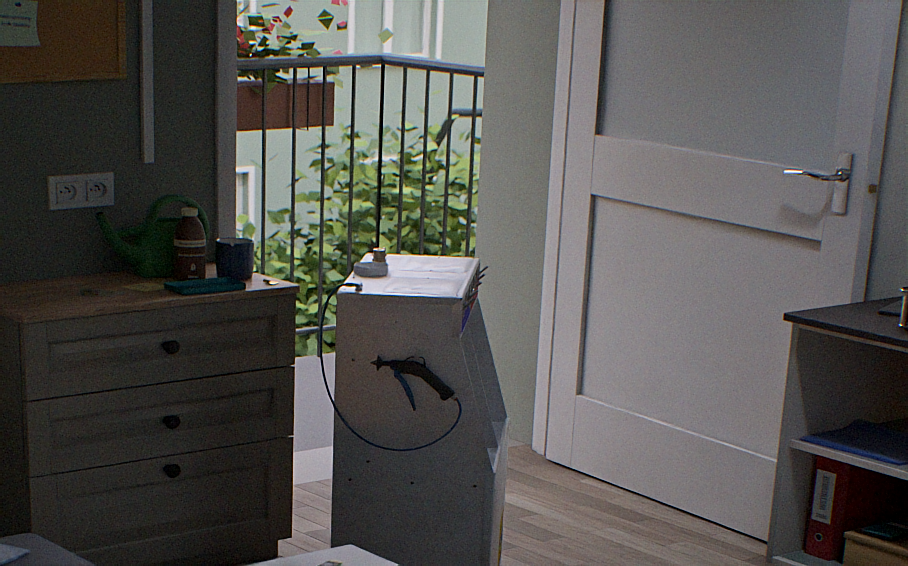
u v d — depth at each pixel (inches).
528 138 210.98
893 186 178.81
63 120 169.66
